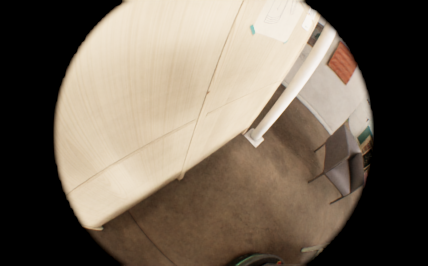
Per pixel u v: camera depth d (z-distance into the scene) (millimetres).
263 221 1158
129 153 404
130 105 282
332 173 1255
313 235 1121
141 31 171
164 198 1064
